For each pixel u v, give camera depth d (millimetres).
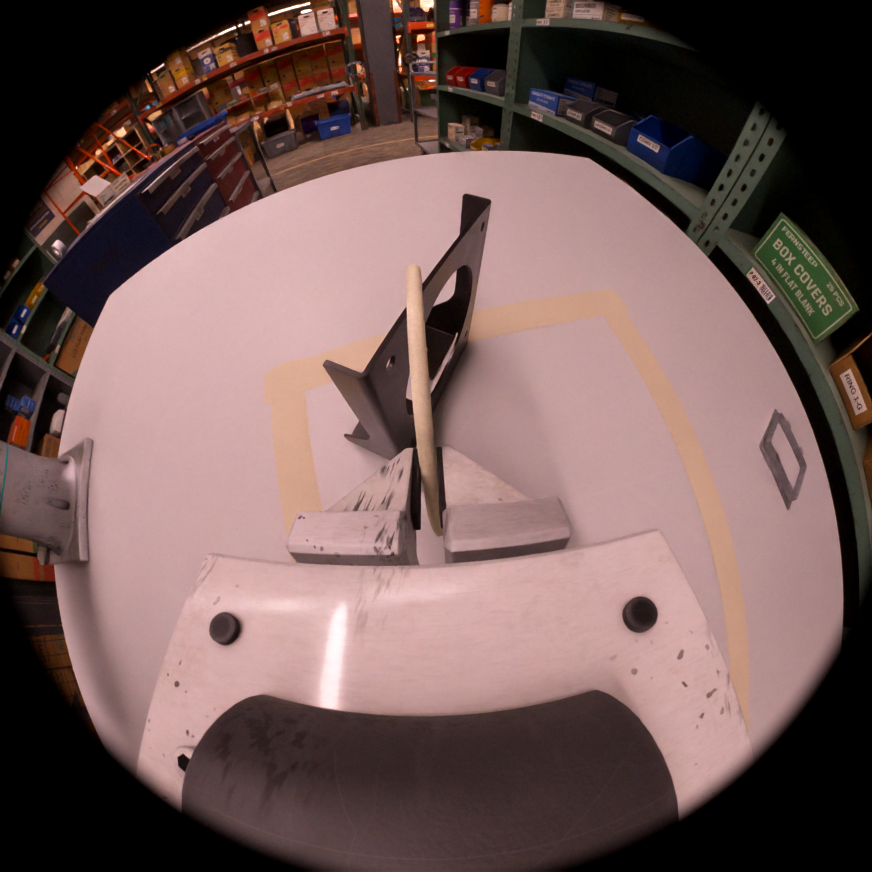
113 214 395
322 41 1469
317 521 60
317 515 62
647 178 387
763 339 265
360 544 55
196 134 898
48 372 824
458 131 1137
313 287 288
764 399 228
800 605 128
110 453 226
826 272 131
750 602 150
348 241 318
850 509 226
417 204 347
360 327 263
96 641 134
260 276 305
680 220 625
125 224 459
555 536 54
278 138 2413
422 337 83
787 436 206
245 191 1326
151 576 178
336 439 225
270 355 257
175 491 210
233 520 202
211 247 357
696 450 211
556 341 253
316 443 224
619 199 379
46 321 877
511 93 562
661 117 412
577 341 253
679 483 202
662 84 301
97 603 155
